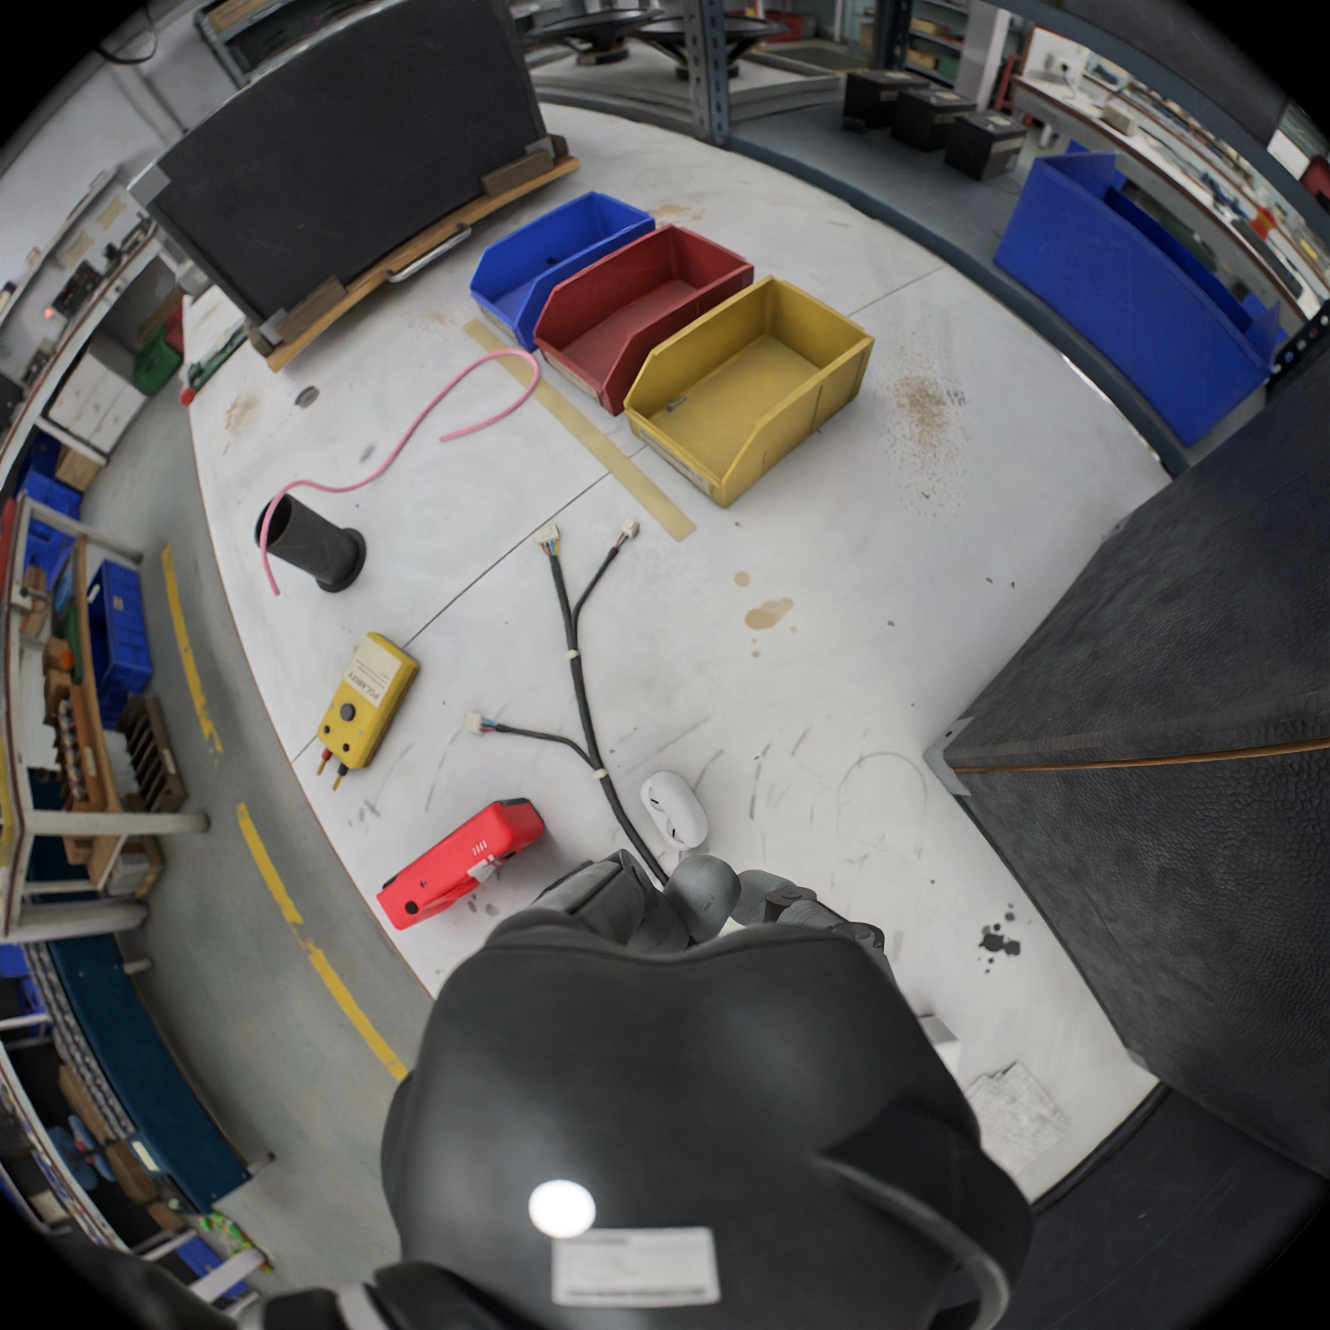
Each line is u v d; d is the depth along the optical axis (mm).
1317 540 70
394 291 488
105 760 926
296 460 449
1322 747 52
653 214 467
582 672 373
